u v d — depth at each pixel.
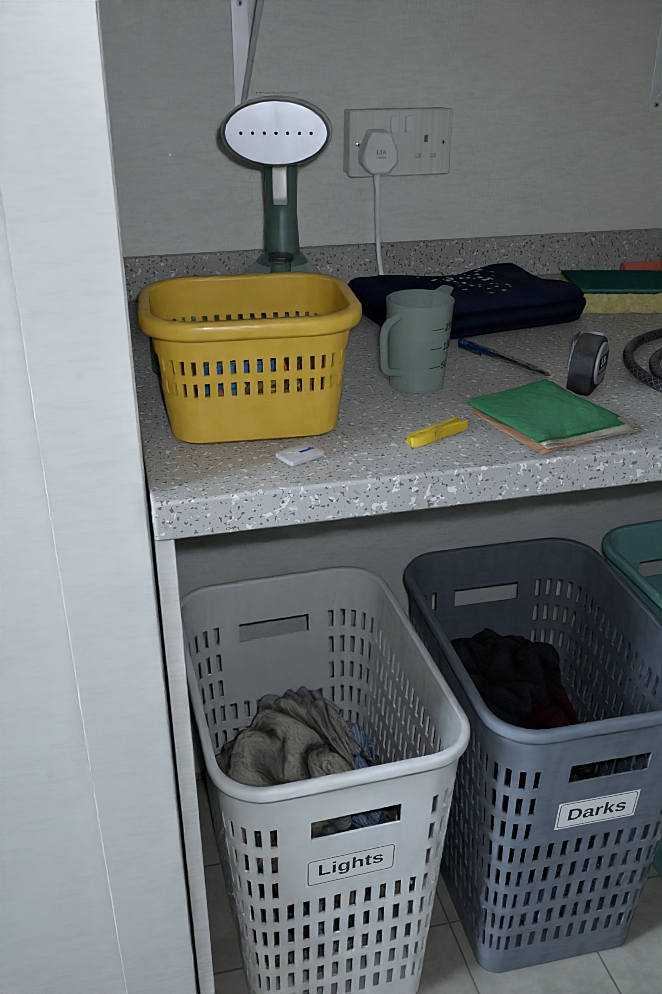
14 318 0.720
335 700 1.548
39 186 0.674
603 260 1.456
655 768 1.217
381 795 1.103
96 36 0.639
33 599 0.835
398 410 0.969
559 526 1.697
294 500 0.822
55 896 1.007
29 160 0.665
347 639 1.500
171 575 0.855
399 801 1.117
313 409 0.888
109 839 0.977
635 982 1.379
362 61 1.254
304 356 0.855
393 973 1.305
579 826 1.244
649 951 1.424
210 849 1.596
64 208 0.685
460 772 1.328
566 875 1.296
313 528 1.572
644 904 1.499
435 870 1.223
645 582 1.416
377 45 1.250
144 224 1.283
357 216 1.349
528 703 1.344
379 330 1.200
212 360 0.842
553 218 1.423
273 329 0.826
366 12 1.228
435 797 1.252
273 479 0.830
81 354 0.738
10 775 0.918
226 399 0.866
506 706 1.348
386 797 1.107
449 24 1.259
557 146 1.373
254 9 1.194
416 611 1.431
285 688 1.511
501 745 1.161
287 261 1.051
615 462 0.887
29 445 0.770
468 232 1.401
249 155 0.975
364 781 1.069
